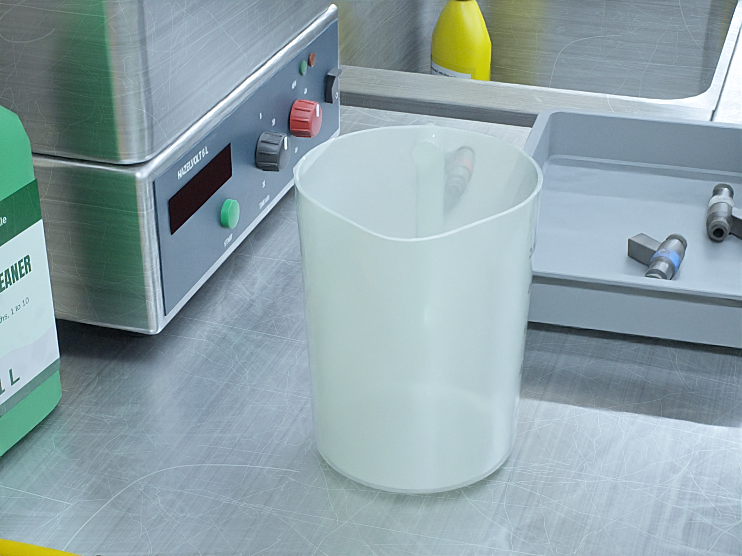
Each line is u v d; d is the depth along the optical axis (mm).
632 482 691
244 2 835
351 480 692
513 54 1726
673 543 649
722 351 801
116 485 689
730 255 897
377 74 1205
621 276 796
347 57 1480
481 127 1099
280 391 763
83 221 766
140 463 705
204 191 816
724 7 1615
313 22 965
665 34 1656
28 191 679
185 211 794
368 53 1548
